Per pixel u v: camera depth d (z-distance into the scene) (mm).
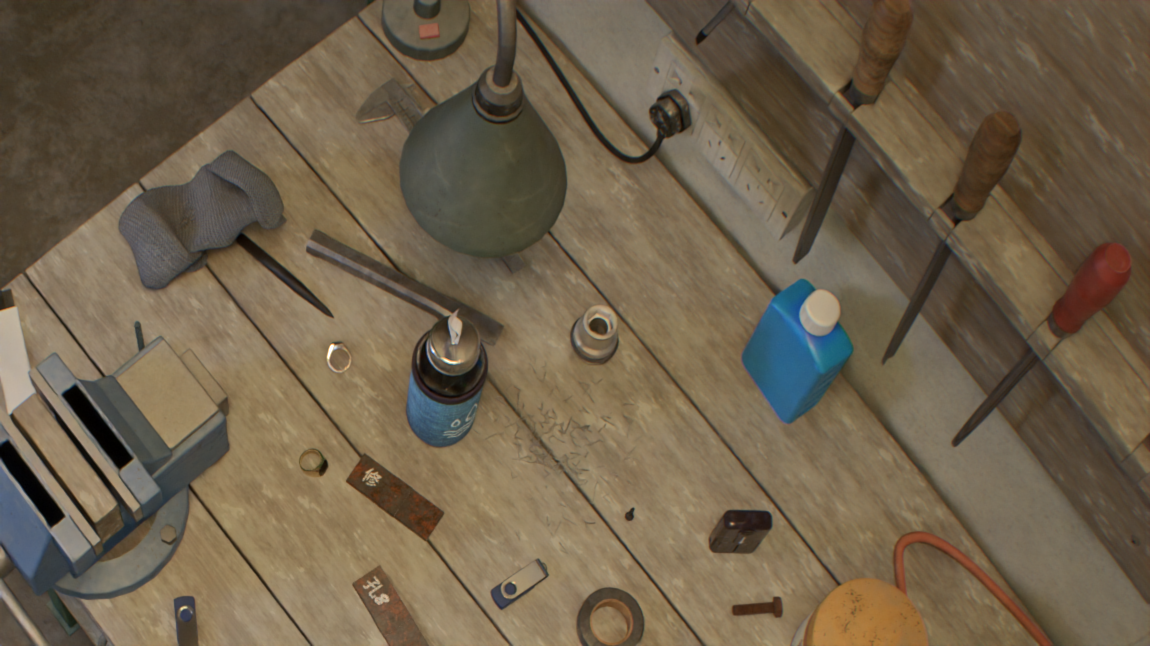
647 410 1750
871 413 1752
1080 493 1458
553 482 1734
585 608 1689
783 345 1652
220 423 1636
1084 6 1088
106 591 1691
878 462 1740
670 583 1713
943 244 1327
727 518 1649
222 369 1757
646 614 1707
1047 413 1432
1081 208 1228
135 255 1752
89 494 1566
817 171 1517
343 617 1705
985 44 1208
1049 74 1166
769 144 1589
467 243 1484
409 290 1755
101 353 1760
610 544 1721
